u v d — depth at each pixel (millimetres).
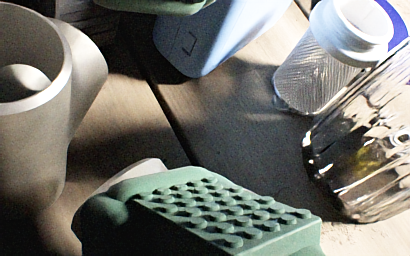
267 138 251
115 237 69
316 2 350
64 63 116
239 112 254
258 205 70
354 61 219
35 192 156
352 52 218
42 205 173
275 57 294
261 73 280
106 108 221
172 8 81
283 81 263
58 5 182
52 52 131
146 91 237
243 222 62
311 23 227
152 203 72
